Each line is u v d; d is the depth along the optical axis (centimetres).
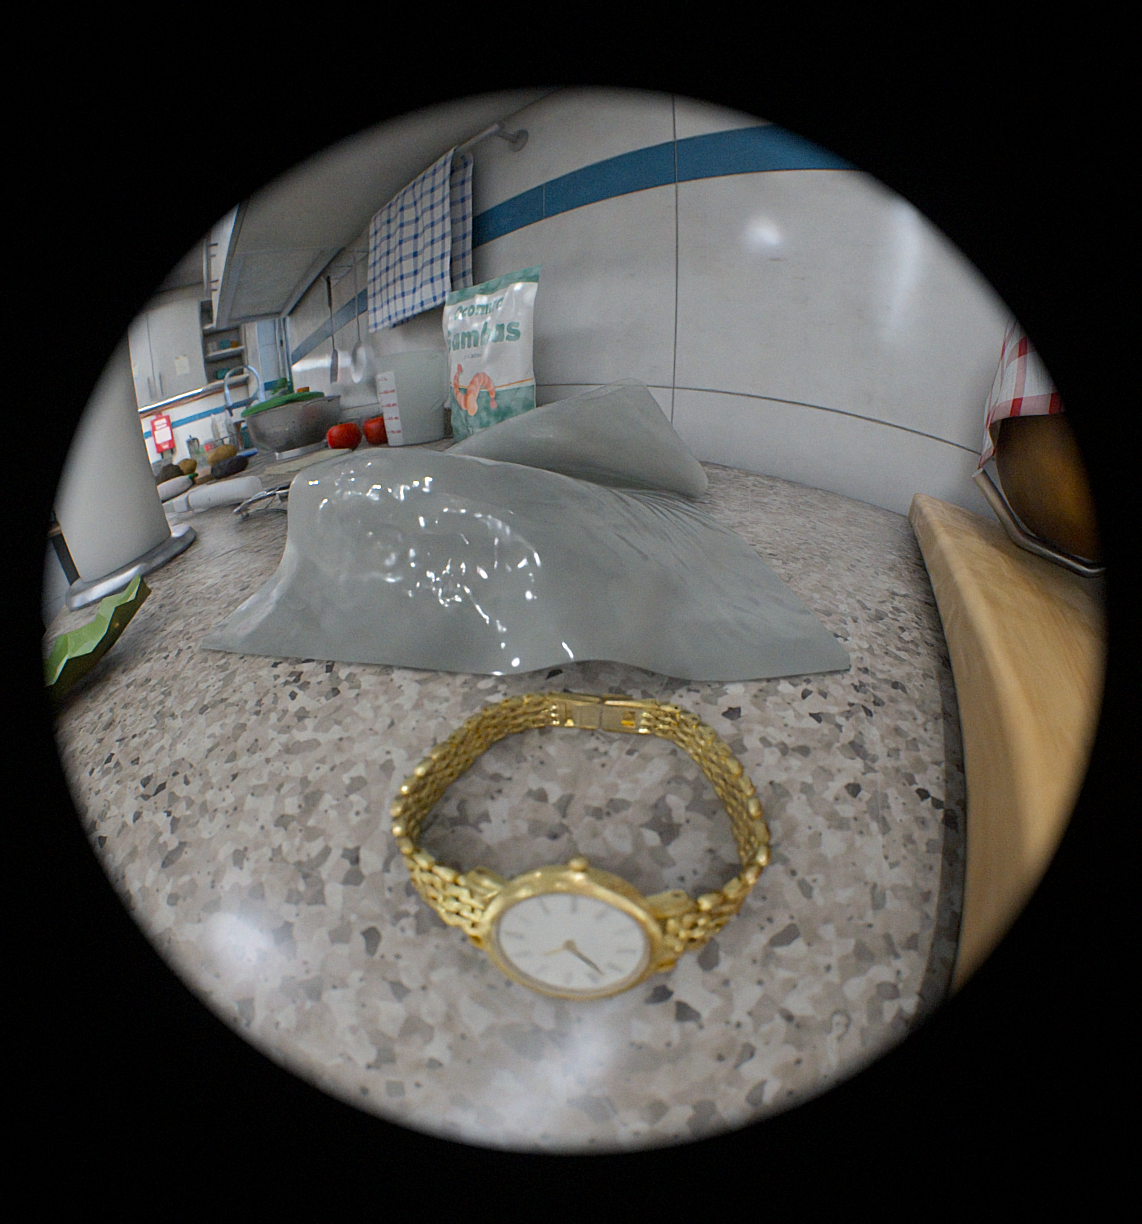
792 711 9.8
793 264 24.0
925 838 6.0
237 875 5.4
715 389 35.8
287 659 11.7
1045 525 11.5
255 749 8.4
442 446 52.1
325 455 56.9
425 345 62.3
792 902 5.6
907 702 9.6
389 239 46.4
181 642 12.4
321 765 8.3
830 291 23.4
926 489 26.0
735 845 6.8
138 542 19.2
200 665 11.2
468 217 39.2
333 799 7.5
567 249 36.9
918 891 5.0
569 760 8.8
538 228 37.3
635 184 27.4
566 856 6.8
